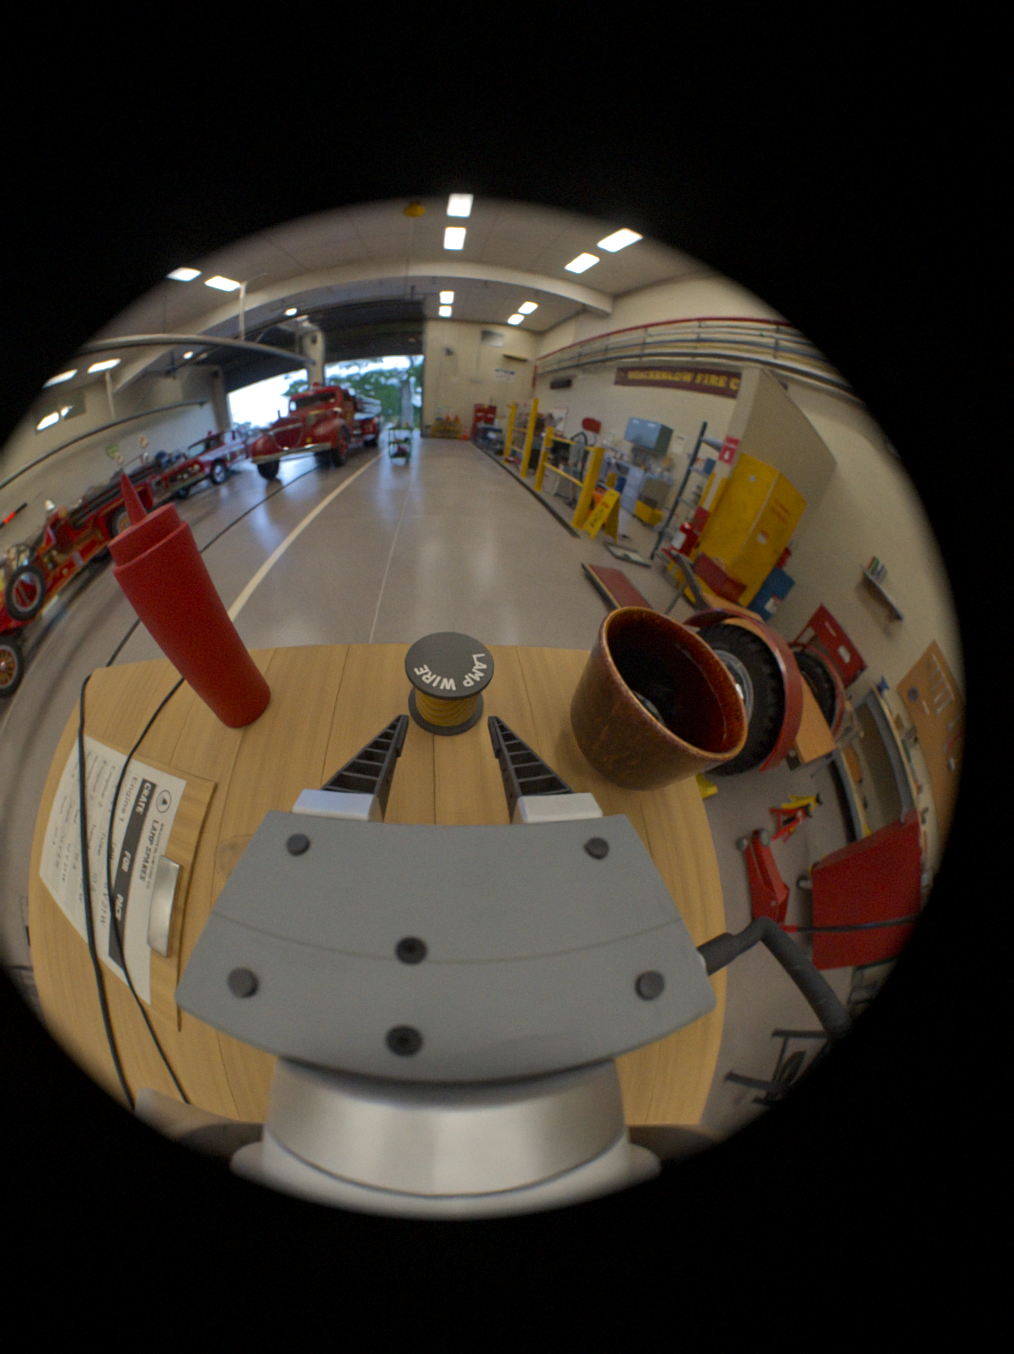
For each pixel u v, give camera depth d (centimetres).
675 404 214.3
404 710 22.8
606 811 18.8
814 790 101.9
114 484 203.5
